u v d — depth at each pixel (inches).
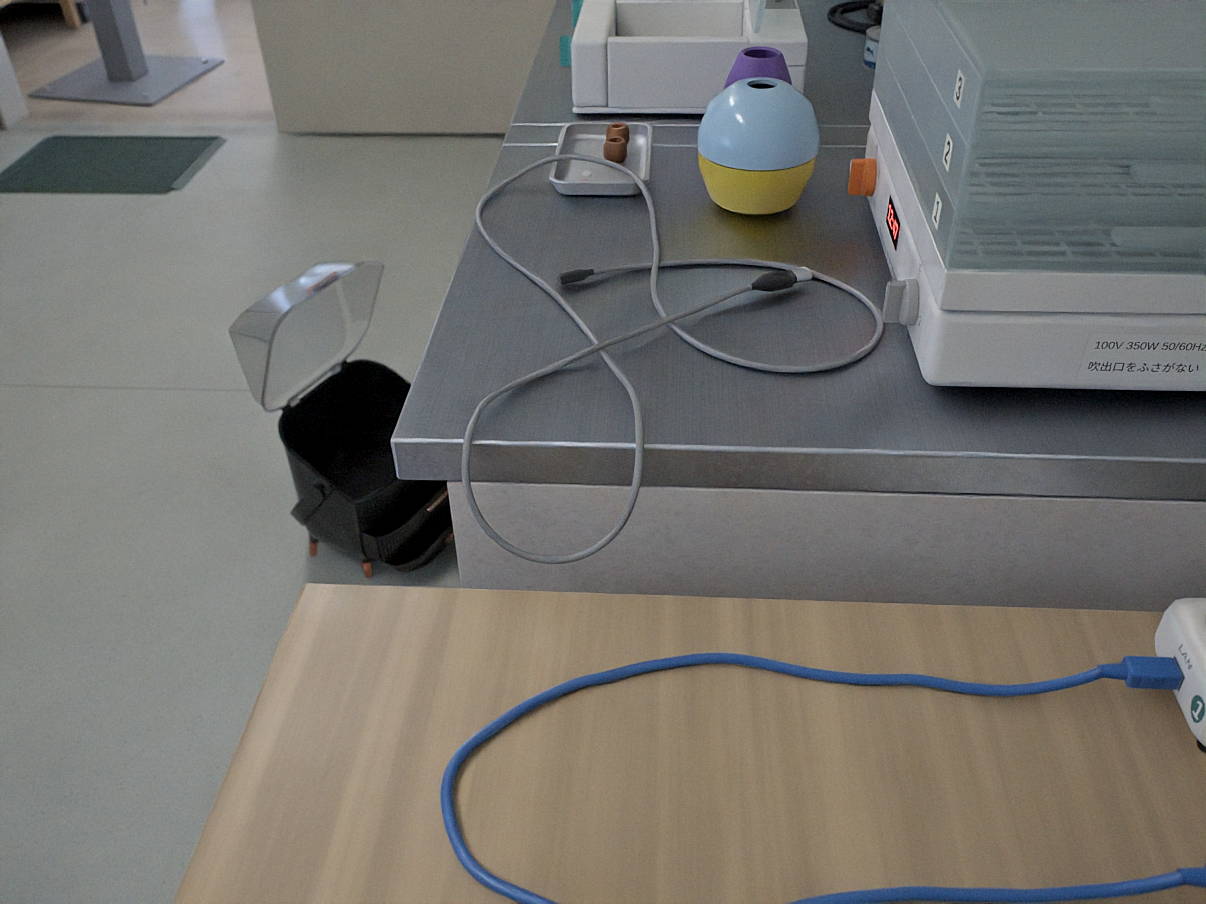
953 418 24.28
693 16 42.56
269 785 19.66
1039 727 20.32
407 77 126.90
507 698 21.15
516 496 24.83
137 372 89.92
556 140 38.23
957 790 19.26
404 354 91.29
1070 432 23.77
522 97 41.89
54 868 53.44
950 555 25.01
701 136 32.03
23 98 145.77
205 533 73.40
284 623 66.49
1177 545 24.35
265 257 106.33
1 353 92.83
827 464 23.64
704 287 29.40
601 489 24.52
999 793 19.19
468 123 129.80
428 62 125.65
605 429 24.23
